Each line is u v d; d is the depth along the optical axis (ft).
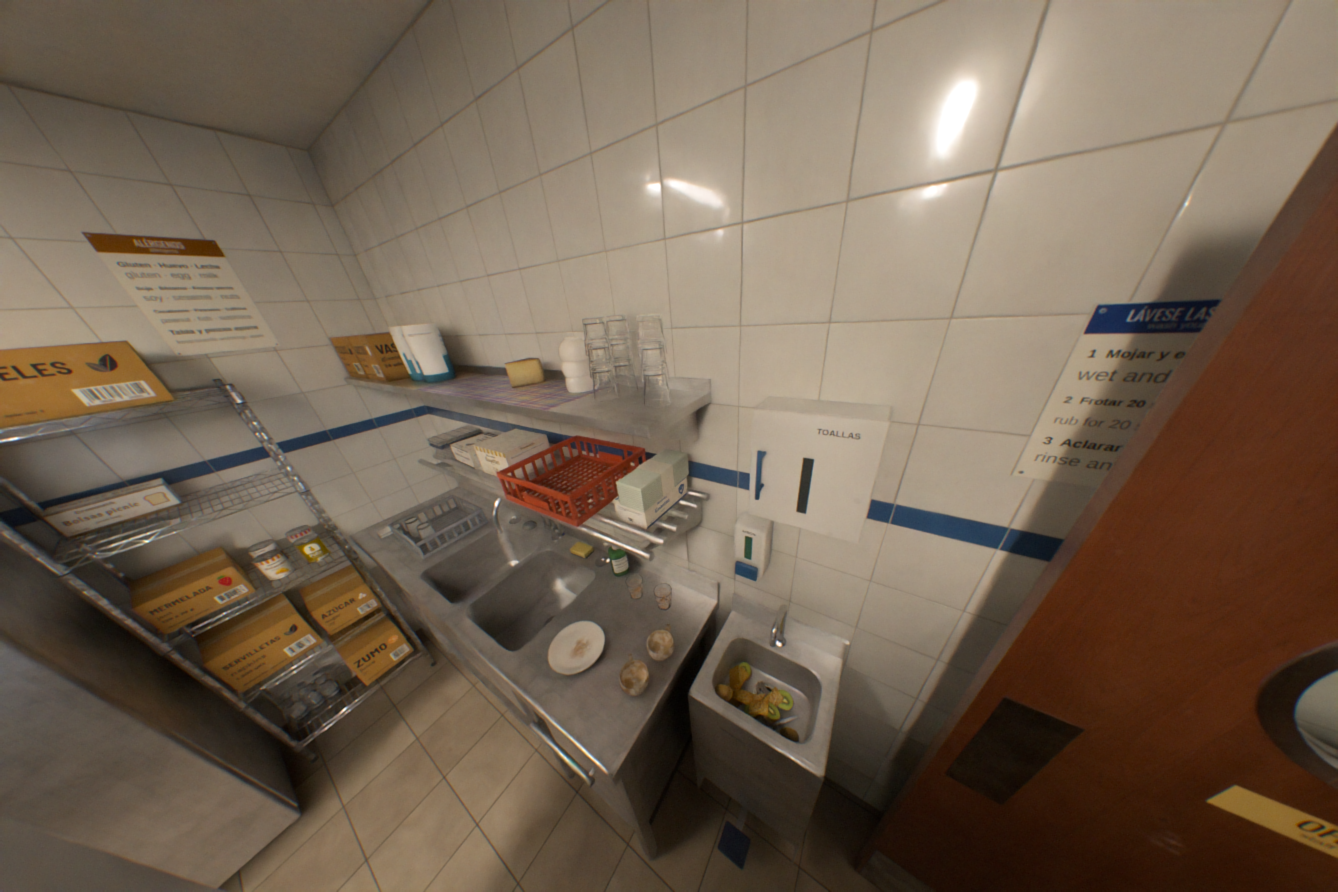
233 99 3.695
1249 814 1.527
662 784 4.288
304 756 5.230
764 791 3.306
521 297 3.733
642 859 4.141
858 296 2.062
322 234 5.114
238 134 4.334
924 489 2.346
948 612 2.650
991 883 2.702
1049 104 1.412
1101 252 1.505
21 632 2.838
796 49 1.740
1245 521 1.154
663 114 2.198
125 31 2.798
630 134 2.364
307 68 3.348
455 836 4.447
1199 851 1.719
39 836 0.956
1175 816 1.707
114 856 1.082
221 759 3.906
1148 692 1.532
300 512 5.518
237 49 3.061
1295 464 1.049
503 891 3.990
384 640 5.972
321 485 5.668
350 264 5.434
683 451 3.432
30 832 0.945
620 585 4.518
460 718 5.761
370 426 6.063
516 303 3.824
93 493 3.991
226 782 3.841
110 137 3.668
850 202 1.890
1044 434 1.867
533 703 3.227
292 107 3.905
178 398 3.988
